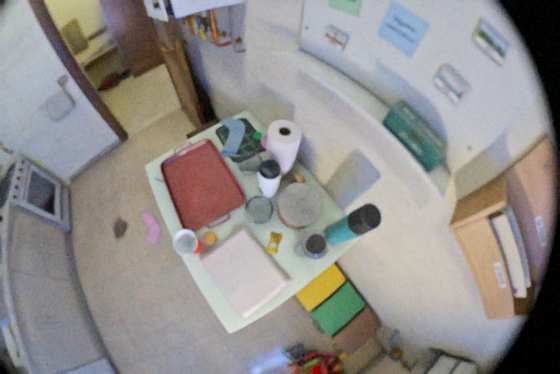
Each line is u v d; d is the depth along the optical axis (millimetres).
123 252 1292
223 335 1007
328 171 622
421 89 196
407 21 137
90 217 1441
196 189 700
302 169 725
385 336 727
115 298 1095
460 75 114
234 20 525
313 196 589
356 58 278
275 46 468
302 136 649
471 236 144
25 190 784
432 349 301
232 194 685
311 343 943
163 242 1340
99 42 1924
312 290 831
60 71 799
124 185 1597
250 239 598
